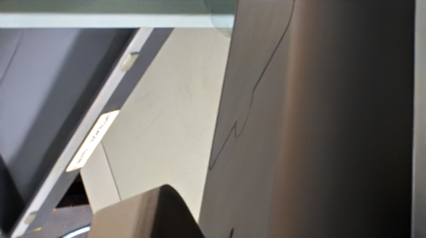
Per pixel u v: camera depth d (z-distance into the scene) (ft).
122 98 2.751
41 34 3.076
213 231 0.379
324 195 0.282
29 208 3.202
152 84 3.180
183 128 3.041
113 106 2.771
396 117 0.302
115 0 1.612
